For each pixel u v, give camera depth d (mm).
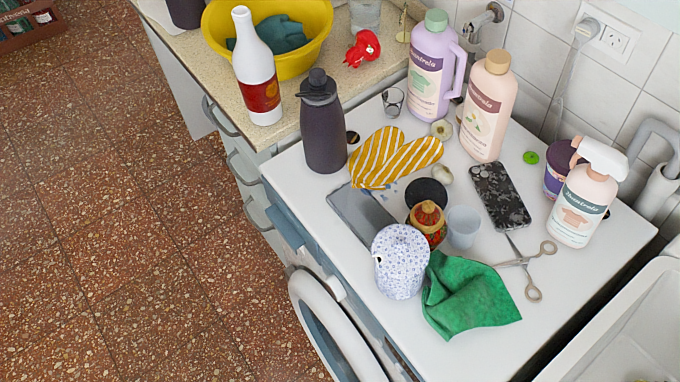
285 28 1312
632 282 924
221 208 2046
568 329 1047
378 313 924
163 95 2440
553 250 995
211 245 1947
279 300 1810
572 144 858
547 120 1220
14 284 1874
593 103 1089
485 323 891
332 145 1043
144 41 2683
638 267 1224
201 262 1905
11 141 2280
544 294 942
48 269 1905
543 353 999
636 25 930
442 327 897
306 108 981
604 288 1015
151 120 2343
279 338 1731
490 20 1167
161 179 2139
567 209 932
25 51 2642
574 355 849
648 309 1037
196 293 1833
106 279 1875
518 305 930
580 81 1087
